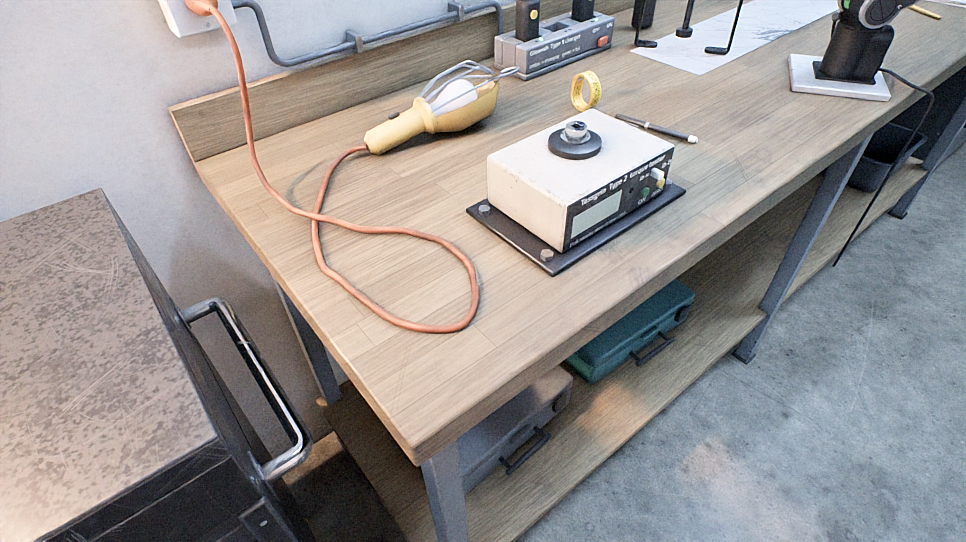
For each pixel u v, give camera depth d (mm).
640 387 1319
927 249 1962
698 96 944
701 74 1007
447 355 543
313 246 679
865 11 853
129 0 700
